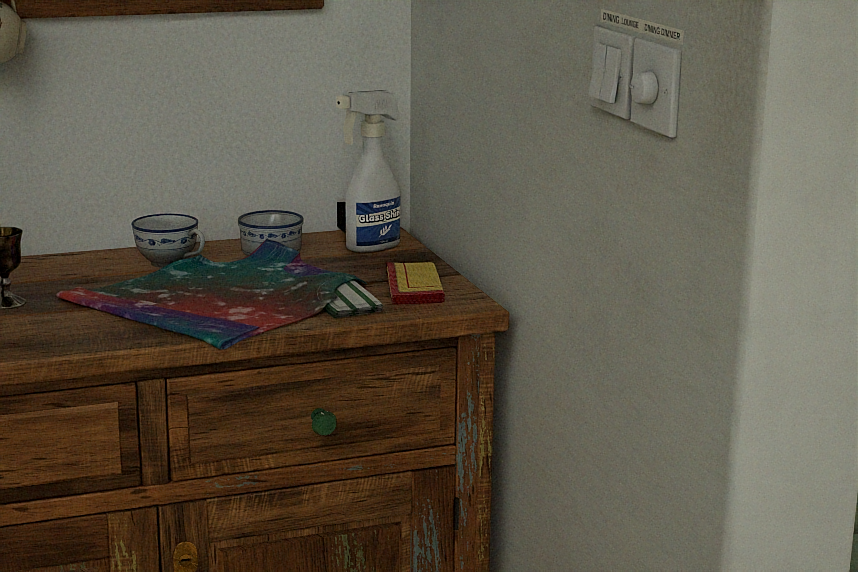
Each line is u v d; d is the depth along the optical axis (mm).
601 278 1626
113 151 2067
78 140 2046
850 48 1303
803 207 1335
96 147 2057
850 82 1313
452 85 2016
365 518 1871
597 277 1635
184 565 1804
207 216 2139
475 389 1871
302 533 1855
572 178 1674
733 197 1346
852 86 1315
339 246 2107
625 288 1572
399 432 1846
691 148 1411
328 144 2169
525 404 1871
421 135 2158
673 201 1454
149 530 1777
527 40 1759
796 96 1299
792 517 1434
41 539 1734
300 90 2131
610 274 1603
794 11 1273
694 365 1444
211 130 2104
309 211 2189
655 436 1537
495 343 1951
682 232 1442
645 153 1500
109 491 1748
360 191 2048
